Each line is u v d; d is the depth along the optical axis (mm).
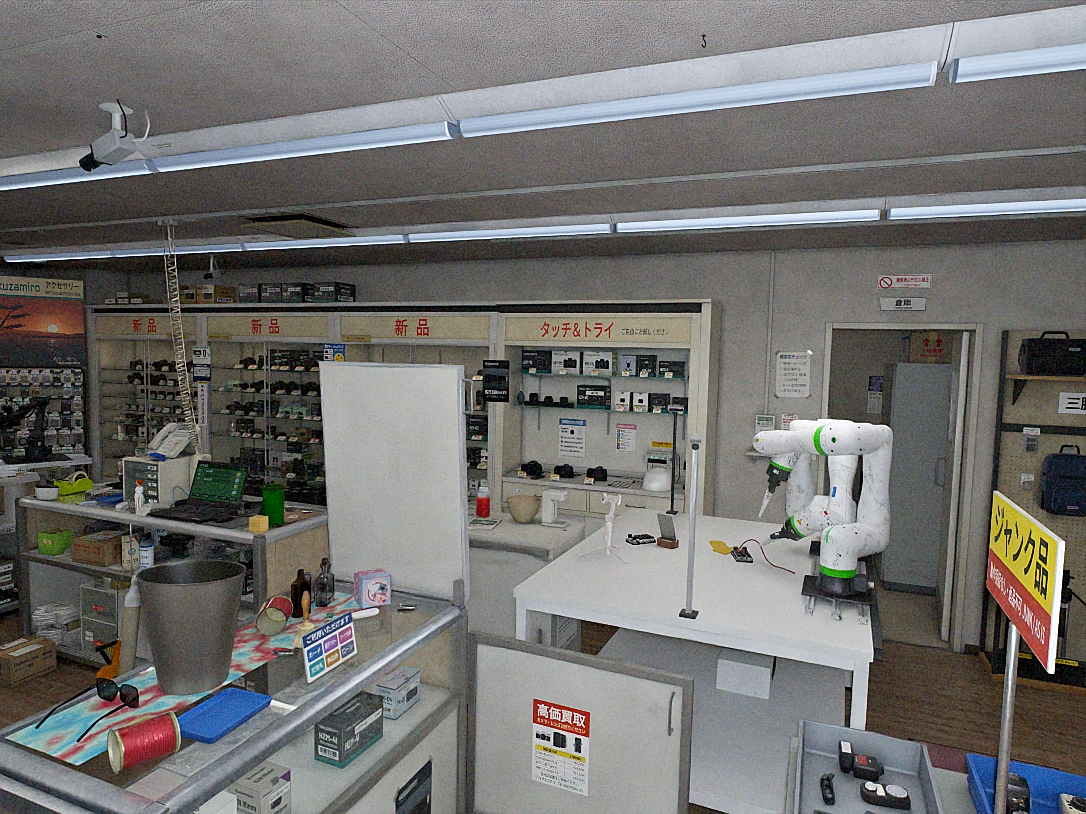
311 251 5086
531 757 2409
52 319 6346
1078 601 4014
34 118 2184
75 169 2622
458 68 1731
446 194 3124
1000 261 4069
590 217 3515
